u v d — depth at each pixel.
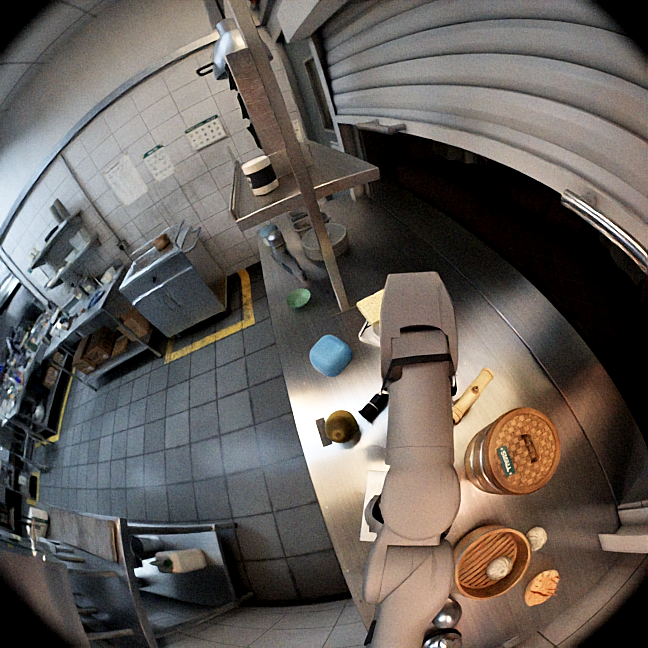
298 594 0.749
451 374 0.230
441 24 0.186
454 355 0.220
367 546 0.331
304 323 0.727
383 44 0.338
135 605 0.231
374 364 0.584
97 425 1.837
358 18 0.326
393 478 0.159
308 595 0.739
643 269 0.087
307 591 0.758
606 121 0.079
